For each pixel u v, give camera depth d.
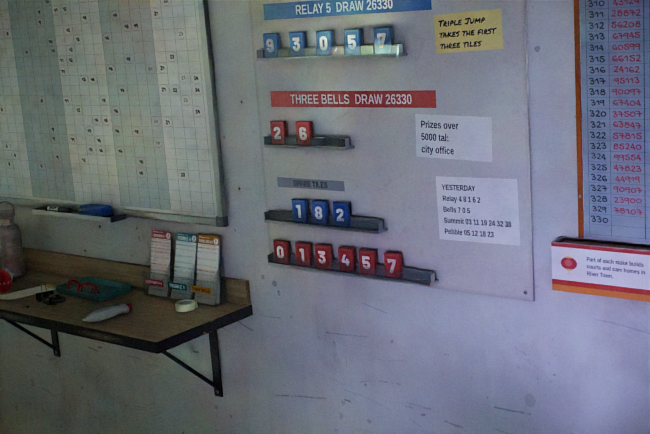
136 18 2.874
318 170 2.586
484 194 2.301
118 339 2.661
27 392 3.633
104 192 3.116
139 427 3.273
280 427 2.873
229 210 2.824
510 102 2.214
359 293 2.597
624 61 2.041
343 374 2.686
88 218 3.091
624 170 2.087
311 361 2.748
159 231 2.989
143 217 3.022
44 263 3.381
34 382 3.593
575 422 2.286
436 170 2.367
